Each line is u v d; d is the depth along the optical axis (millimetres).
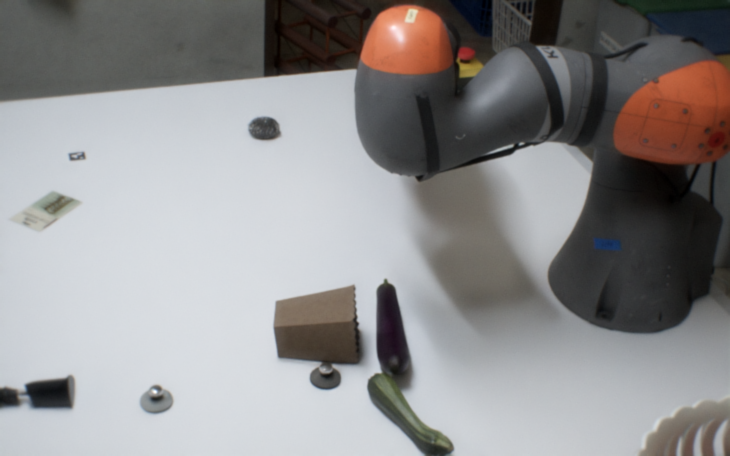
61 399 1379
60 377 1437
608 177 1571
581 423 1438
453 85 1348
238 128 2067
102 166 1909
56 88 3061
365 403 1439
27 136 1979
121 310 1568
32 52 2975
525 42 1411
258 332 1549
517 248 1786
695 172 1532
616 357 1563
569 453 1389
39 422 1364
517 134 1388
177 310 1578
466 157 1378
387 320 1532
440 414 1432
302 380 1469
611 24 3399
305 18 3382
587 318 1627
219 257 1699
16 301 1567
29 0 2888
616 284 1602
